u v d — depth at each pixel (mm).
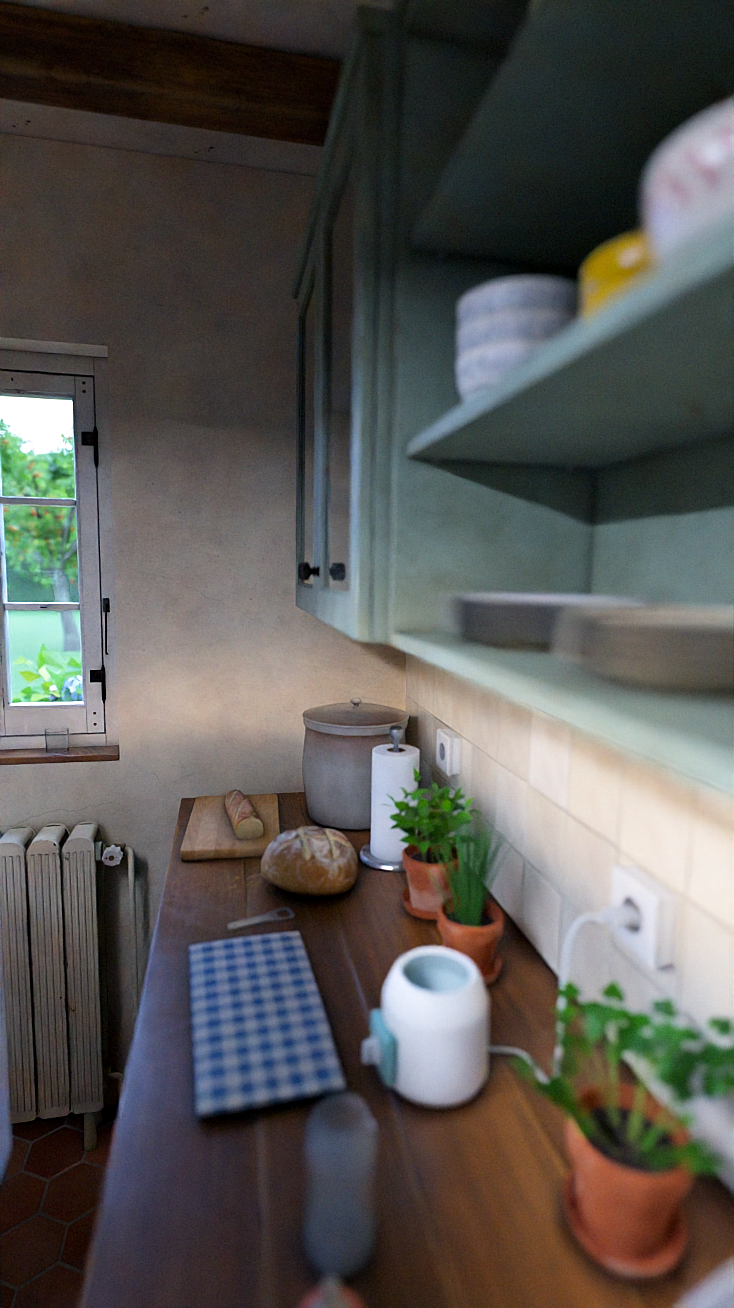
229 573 1748
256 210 1654
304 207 1676
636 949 760
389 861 1372
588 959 918
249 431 1715
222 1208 637
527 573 864
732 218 286
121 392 1642
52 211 1564
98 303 1607
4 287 1563
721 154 332
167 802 1788
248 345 1689
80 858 1622
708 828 686
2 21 1166
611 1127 629
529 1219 632
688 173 347
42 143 1543
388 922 1158
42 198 1556
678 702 399
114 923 1799
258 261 1669
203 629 1752
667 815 749
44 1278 1411
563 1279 579
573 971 959
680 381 472
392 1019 776
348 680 1850
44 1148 1724
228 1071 793
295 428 1737
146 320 1633
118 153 1577
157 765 1771
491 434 665
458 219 713
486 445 723
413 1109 758
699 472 678
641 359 425
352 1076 805
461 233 743
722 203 339
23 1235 1500
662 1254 596
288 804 1729
